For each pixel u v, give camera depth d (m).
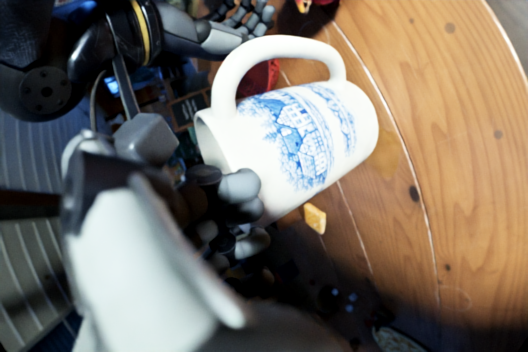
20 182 1.164
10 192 0.762
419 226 0.214
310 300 3.247
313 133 0.167
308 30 0.253
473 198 0.135
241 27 0.193
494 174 0.109
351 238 0.372
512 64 0.066
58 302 1.043
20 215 0.957
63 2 0.672
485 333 0.111
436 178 0.175
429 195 0.190
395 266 0.276
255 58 0.125
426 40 0.127
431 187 0.184
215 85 0.130
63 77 0.062
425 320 0.224
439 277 0.193
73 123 2.883
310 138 0.164
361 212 0.320
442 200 0.174
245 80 0.506
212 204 0.063
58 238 1.531
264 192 0.146
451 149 0.148
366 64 0.204
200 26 0.124
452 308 0.171
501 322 0.092
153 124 0.070
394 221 0.256
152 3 0.089
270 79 0.332
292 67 0.327
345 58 0.226
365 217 0.315
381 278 0.319
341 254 0.429
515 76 0.067
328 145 0.175
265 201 0.149
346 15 0.189
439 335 0.194
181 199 0.051
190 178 0.060
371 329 0.409
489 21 0.067
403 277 0.263
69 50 0.060
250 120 0.152
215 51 0.150
